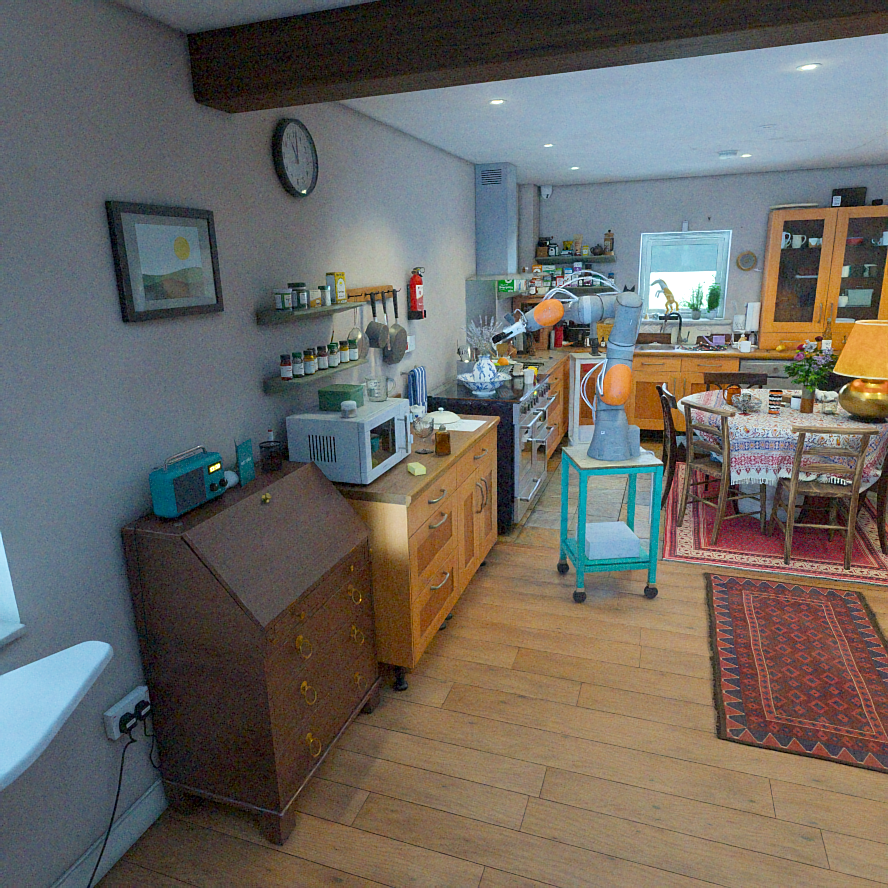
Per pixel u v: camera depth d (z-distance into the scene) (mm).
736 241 6176
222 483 2119
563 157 4799
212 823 2136
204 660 1961
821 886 1867
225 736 2016
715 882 1888
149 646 2028
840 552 3932
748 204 6066
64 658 1542
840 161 5414
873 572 3675
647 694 2709
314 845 2045
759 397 4762
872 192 5726
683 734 2476
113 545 1935
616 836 2047
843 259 5638
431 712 2637
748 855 1969
